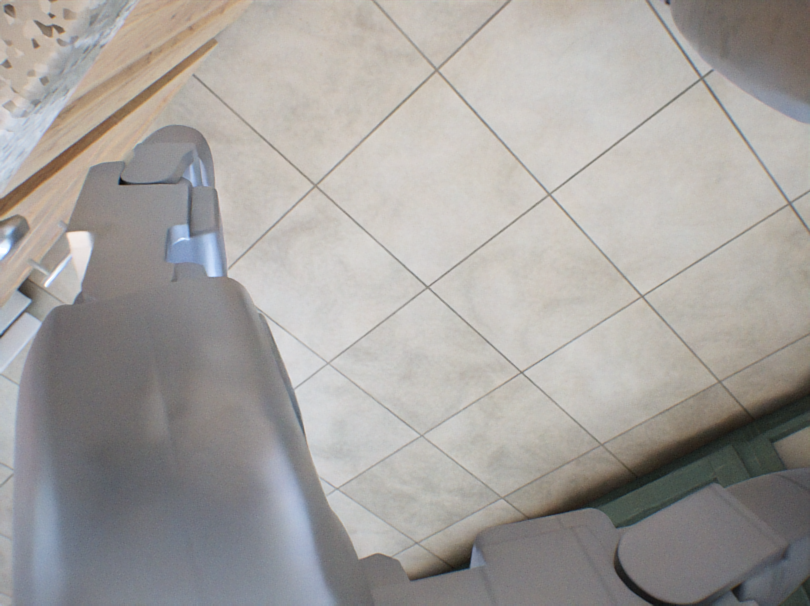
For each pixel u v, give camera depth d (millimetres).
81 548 67
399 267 1279
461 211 1201
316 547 74
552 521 106
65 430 76
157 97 786
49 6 163
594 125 1095
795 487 112
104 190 133
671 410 1457
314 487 80
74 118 440
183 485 73
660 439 1512
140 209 126
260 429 80
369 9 1009
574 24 1005
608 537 104
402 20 1016
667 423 1481
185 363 86
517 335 1360
